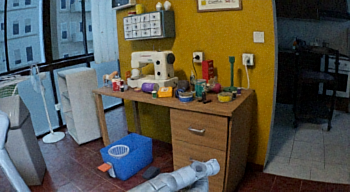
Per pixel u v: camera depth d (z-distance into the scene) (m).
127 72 1.929
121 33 2.210
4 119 0.074
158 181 0.139
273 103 1.548
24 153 1.420
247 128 1.498
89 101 2.335
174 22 1.800
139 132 2.299
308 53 2.152
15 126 1.348
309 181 1.394
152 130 2.315
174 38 1.854
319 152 1.768
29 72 2.263
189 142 1.343
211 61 1.585
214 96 1.397
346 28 2.611
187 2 1.681
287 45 3.447
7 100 1.403
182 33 1.794
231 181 1.370
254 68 1.520
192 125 1.293
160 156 2.105
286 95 3.182
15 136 1.364
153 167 1.816
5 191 1.324
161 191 0.131
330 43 2.910
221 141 1.203
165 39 1.910
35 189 1.466
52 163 1.930
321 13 2.533
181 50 1.847
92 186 1.618
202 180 0.172
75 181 1.668
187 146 1.359
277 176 1.572
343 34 2.688
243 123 1.378
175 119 1.357
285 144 2.065
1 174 1.566
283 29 3.405
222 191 1.293
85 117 2.326
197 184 0.162
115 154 1.854
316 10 2.662
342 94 2.524
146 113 2.297
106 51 3.251
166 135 2.215
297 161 1.717
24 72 2.258
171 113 1.363
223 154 1.217
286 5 2.970
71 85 2.155
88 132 2.377
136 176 1.782
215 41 1.644
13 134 1.353
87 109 2.331
